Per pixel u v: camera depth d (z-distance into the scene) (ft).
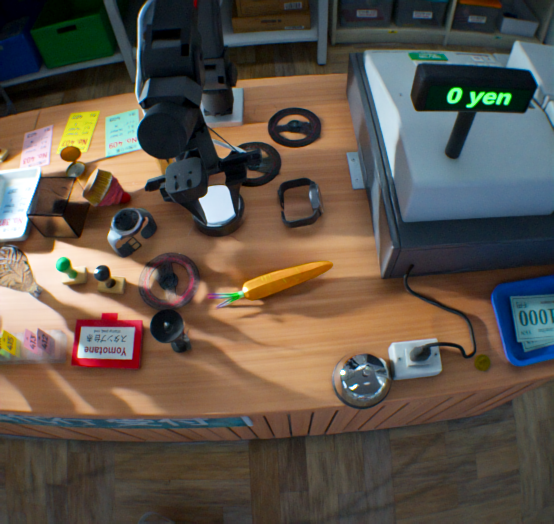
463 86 1.552
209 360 2.303
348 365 2.117
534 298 2.310
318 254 2.520
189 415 2.197
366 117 2.475
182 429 3.766
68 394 2.253
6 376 2.302
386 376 2.094
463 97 1.602
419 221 2.181
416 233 2.155
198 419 2.969
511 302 2.304
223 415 2.216
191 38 1.759
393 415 3.671
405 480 4.598
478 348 2.242
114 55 6.886
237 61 7.408
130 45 6.970
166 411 2.202
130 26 7.214
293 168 2.770
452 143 1.892
